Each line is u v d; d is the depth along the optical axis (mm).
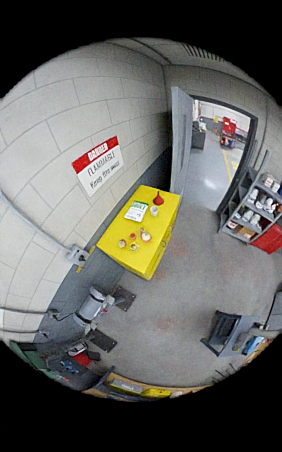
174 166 907
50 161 365
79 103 304
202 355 612
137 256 802
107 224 963
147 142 1024
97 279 1100
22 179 274
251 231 1392
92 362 684
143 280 1665
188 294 1413
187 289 1464
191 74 395
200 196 2477
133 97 545
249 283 1163
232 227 1680
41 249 453
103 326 1238
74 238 671
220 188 2556
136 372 568
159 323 1214
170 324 1174
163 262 1789
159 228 906
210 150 4015
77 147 456
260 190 1082
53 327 533
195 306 1270
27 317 293
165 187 2269
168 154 1731
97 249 945
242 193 1234
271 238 1028
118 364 715
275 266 1027
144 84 516
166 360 722
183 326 1109
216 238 1845
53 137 316
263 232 1123
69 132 371
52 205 463
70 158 453
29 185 316
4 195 202
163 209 1007
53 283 560
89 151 531
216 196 2415
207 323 1029
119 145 717
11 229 274
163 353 839
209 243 1822
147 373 535
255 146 690
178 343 925
